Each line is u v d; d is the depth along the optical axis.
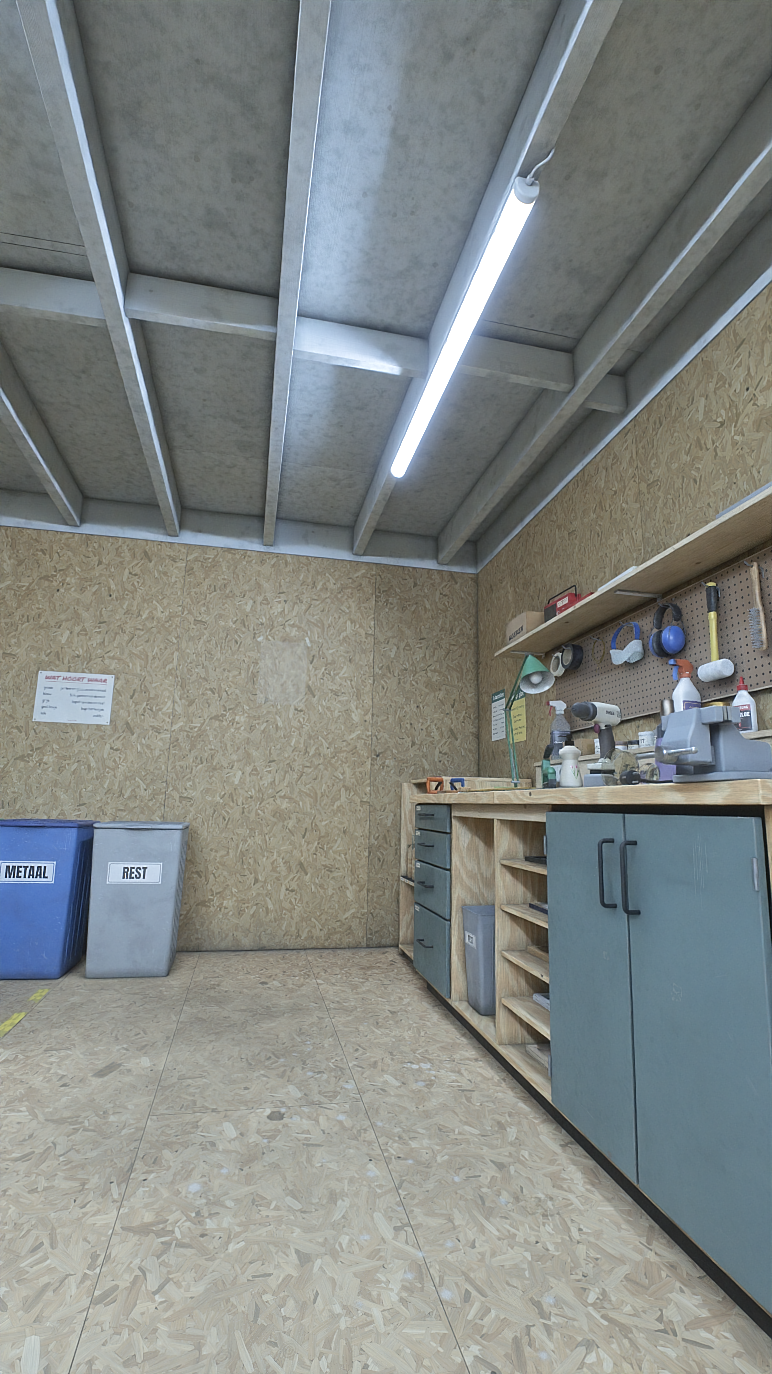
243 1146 1.504
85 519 3.781
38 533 3.710
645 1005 1.221
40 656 3.584
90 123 1.585
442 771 3.983
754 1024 0.956
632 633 2.422
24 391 2.766
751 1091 0.950
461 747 4.041
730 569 1.926
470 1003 2.329
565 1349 0.933
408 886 3.619
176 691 3.716
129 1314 0.980
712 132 1.640
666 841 1.196
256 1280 1.067
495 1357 0.918
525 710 3.394
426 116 1.628
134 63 1.508
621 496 2.596
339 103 1.600
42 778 3.466
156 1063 1.973
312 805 3.765
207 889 3.548
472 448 3.203
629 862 1.308
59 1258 1.099
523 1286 1.066
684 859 1.143
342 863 3.740
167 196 1.866
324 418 2.977
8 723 3.480
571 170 1.763
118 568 3.775
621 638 2.494
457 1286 1.064
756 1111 0.938
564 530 3.079
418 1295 1.042
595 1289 1.059
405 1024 2.398
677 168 1.743
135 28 1.433
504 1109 1.724
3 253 2.068
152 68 1.520
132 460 3.375
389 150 1.721
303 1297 1.032
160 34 1.446
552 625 2.715
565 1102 1.488
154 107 1.612
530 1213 1.269
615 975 1.328
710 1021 1.048
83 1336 0.932
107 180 1.783
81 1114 1.629
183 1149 1.481
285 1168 1.416
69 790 3.486
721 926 1.041
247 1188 1.335
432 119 1.636
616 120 1.622
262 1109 1.695
